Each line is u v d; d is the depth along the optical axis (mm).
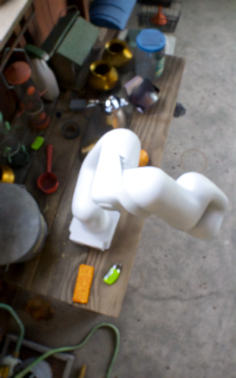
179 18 2186
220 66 2218
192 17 2384
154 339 1663
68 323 1697
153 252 1814
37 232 855
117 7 1699
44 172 1097
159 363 1621
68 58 1049
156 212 567
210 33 2325
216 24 2359
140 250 1819
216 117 2081
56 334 1678
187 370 1604
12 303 1697
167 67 1229
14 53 1108
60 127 1150
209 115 2086
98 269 993
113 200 576
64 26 1077
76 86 1189
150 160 1104
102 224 912
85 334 1678
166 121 1151
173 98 1182
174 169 1969
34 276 993
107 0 1709
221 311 1701
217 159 1986
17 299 1740
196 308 1711
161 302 1726
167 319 1696
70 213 1050
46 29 1388
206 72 2200
